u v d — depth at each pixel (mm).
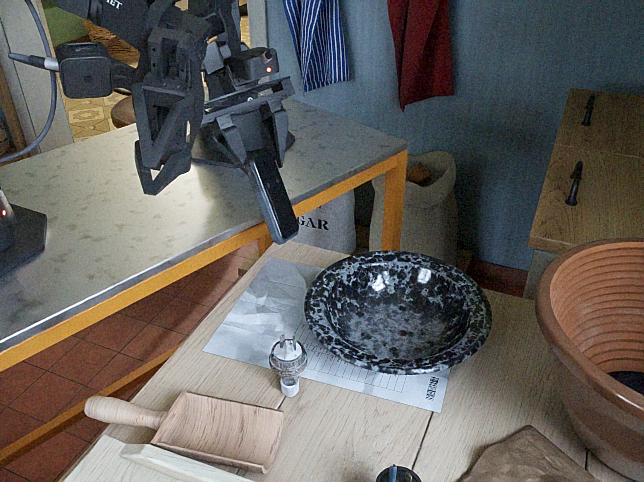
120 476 568
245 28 5043
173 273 851
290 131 1191
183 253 847
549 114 1746
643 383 640
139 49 636
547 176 1102
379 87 1924
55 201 969
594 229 952
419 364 646
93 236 882
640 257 646
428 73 1788
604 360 659
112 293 786
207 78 1058
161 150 492
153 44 501
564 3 1579
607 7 1543
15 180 1032
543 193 1050
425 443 619
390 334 752
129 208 948
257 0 1923
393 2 1671
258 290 832
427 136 1944
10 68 2577
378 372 701
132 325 1957
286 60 2013
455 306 758
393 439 623
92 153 1118
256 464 562
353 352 663
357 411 655
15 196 985
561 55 1649
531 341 742
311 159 1085
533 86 1723
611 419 503
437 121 1902
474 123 1855
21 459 1536
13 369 1800
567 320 636
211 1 774
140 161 539
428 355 717
